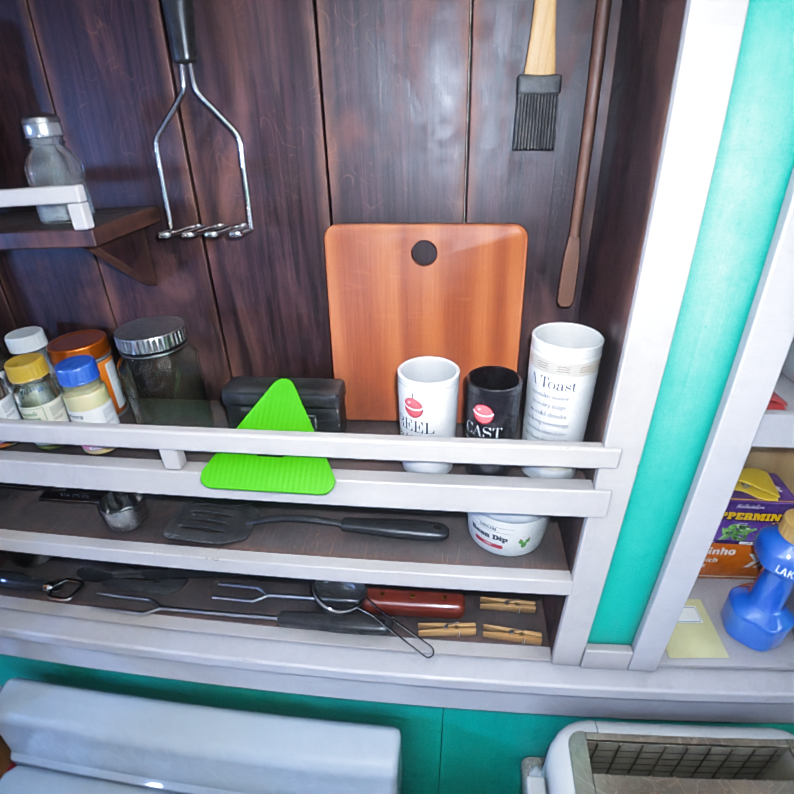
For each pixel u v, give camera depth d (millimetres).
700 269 352
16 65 453
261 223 510
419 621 638
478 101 436
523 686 568
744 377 376
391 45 420
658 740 556
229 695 716
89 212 410
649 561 498
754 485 601
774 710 583
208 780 669
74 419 500
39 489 656
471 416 451
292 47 428
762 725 632
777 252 329
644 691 553
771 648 572
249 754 637
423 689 622
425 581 530
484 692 612
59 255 549
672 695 552
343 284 510
